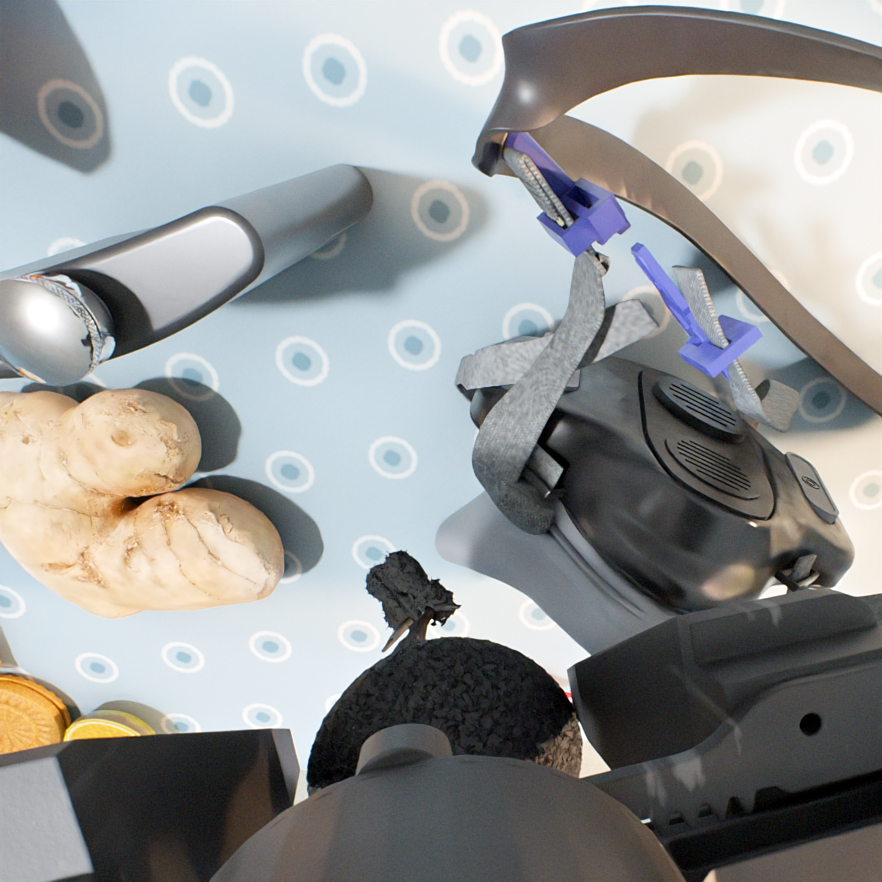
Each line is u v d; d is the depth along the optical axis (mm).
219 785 131
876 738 103
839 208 247
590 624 190
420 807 68
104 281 166
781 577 208
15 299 153
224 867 75
